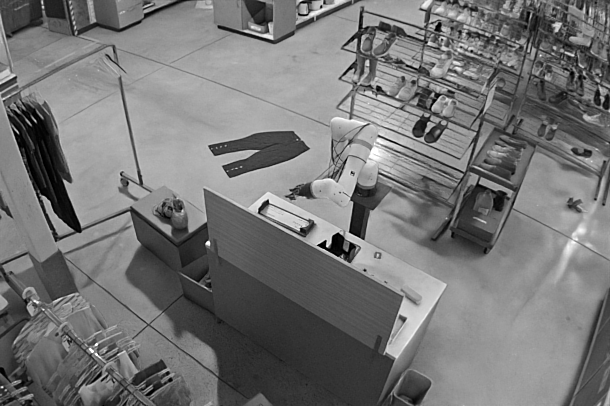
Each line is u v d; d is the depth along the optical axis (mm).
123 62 6814
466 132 5450
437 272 4021
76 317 2220
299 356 3199
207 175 4929
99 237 4364
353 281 2343
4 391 1784
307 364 3195
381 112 5717
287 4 6782
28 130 3244
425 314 2701
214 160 5097
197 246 3866
